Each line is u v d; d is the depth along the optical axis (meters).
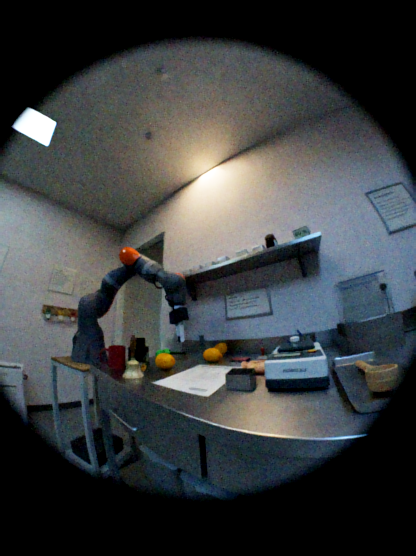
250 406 0.251
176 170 1.528
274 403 0.244
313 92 0.678
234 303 0.976
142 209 2.058
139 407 0.339
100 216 2.064
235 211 1.176
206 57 0.556
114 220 2.198
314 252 0.757
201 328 1.077
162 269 0.839
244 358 0.659
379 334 0.313
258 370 0.441
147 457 0.529
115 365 0.558
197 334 1.083
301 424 0.156
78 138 0.978
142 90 0.746
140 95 0.780
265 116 0.971
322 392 0.230
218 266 0.896
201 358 0.810
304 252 0.758
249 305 0.912
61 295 1.492
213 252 1.200
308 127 0.918
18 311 1.040
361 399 0.149
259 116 0.978
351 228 0.645
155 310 2.667
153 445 0.273
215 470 0.175
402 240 0.447
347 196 0.680
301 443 0.122
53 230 1.538
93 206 1.851
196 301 1.170
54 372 0.622
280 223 0.926
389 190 0.502
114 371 0.510
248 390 0.329
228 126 1.088
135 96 0.780
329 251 0.705
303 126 0.950
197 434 0.227
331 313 0.629
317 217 0.783
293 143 0.985
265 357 0.622
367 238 0.580
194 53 0.526
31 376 0.937
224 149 1.313
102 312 0.898
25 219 1.237
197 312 1.137
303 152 0.915
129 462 0.594
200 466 0.194
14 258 1.097
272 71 0.605
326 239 0.728
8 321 0.924
